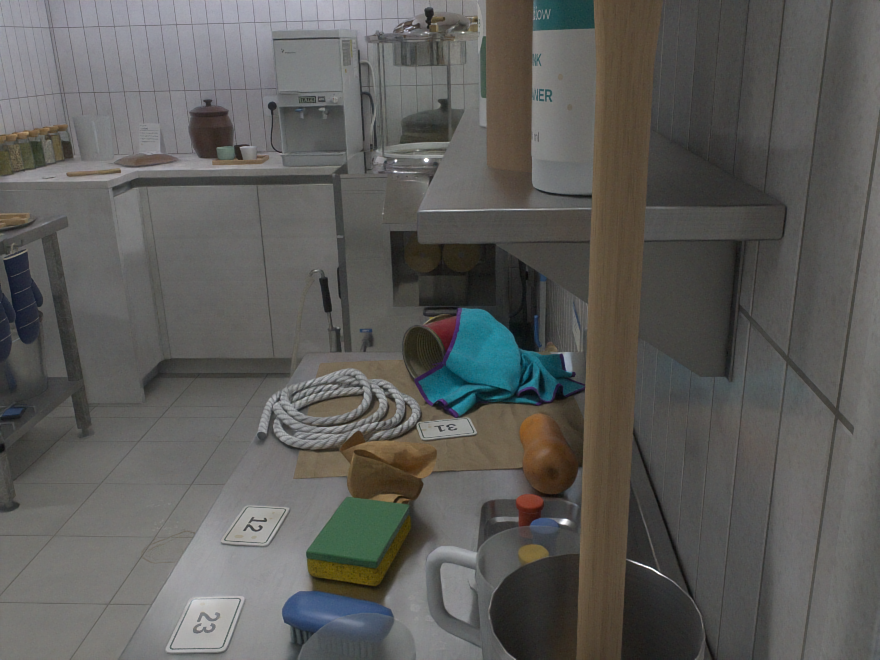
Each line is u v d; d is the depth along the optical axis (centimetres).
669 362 75.0
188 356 347.7
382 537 75.8
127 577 220.0
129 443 294.8
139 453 287.2
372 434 100.0
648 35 32.4
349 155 327.8
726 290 54.0
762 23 48.6
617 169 34.1
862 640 34.6
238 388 339.9
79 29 357.0
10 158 320.4
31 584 218.1
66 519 247.9
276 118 364.0
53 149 350.5
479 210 45.6
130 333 318.1
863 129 35.3
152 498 258.1
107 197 300.9
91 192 300.6
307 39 310.4
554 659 51.1
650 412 84.5
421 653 65.6
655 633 48.1
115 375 324.4
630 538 79.9
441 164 62.6
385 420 106.2
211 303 339.1
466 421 104.7
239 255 331.6
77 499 258.8
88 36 357.7
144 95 364.4
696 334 55.1
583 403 109.8
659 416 79.8
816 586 40.7
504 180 54.6
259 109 363.2
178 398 331.8
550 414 106.7
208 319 341.6
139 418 314.7
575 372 120.2
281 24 350.9
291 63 313.5
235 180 326.7
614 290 35.8
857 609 35.1
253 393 334.5
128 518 247.5
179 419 312.8
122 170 323.3
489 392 111.4
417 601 71.7
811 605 41.3
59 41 359.2
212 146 349.1
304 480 92.3
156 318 341.1
